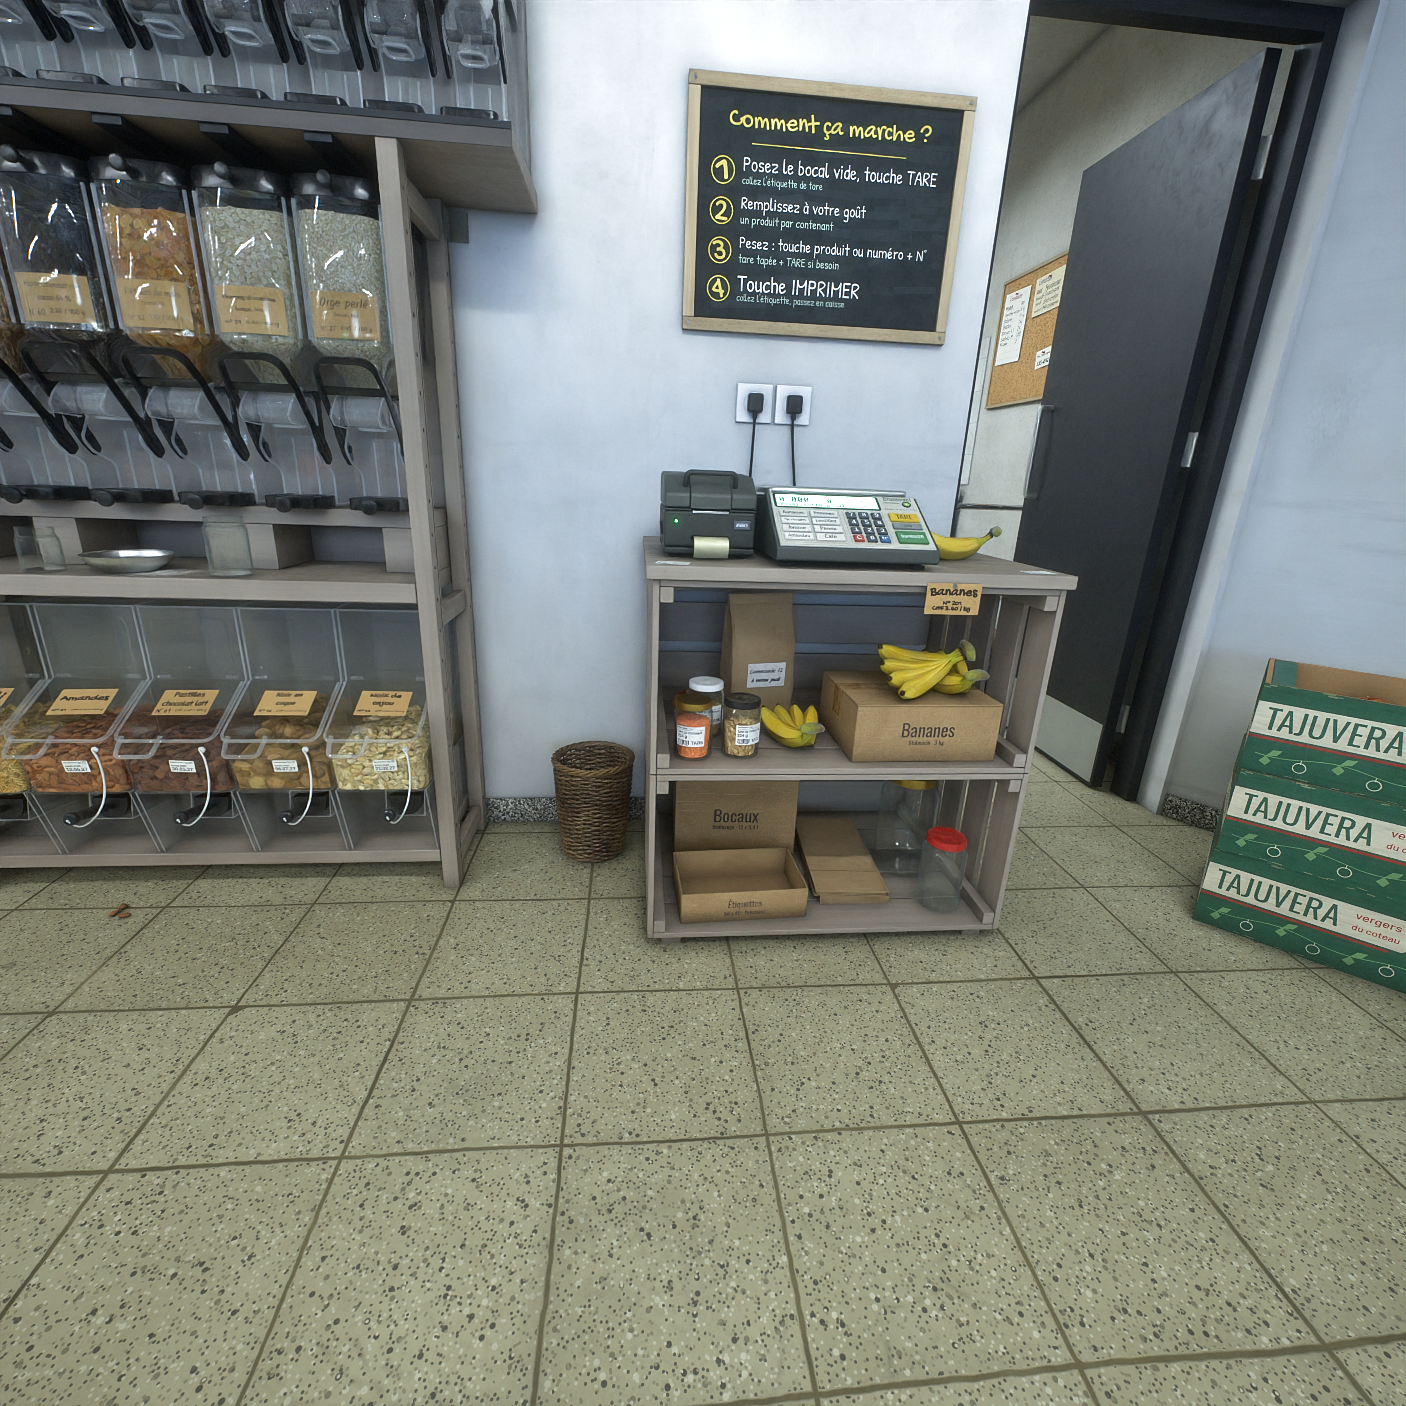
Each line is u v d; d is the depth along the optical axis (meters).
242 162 1.201
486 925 1.438
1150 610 2.271
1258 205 1.694
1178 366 1.862
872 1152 0.985
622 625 1.728
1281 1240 0.890
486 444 1.566
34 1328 0.750
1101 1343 0.775
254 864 1.620
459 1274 0.816
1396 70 1.462
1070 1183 0.953
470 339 1.497
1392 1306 0.822
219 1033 1.143
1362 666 1.668
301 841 1.539
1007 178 3.174
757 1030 1.194
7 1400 0.693
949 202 1.490
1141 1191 0.946
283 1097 1.033
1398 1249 0.885
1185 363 1.839
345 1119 1.003
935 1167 0.967
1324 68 1.556
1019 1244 0.873
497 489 1.599
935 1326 0.785
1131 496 2.035
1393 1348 0.781
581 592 1.692
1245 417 1.766
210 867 1.601
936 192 1.482
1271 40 1.587
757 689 1.515
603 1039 1.162
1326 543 1.678
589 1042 1.155
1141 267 2.002
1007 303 3.136
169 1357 0.731
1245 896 1.482
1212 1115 1.066
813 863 1.591
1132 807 2.095
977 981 1.333
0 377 1.205
